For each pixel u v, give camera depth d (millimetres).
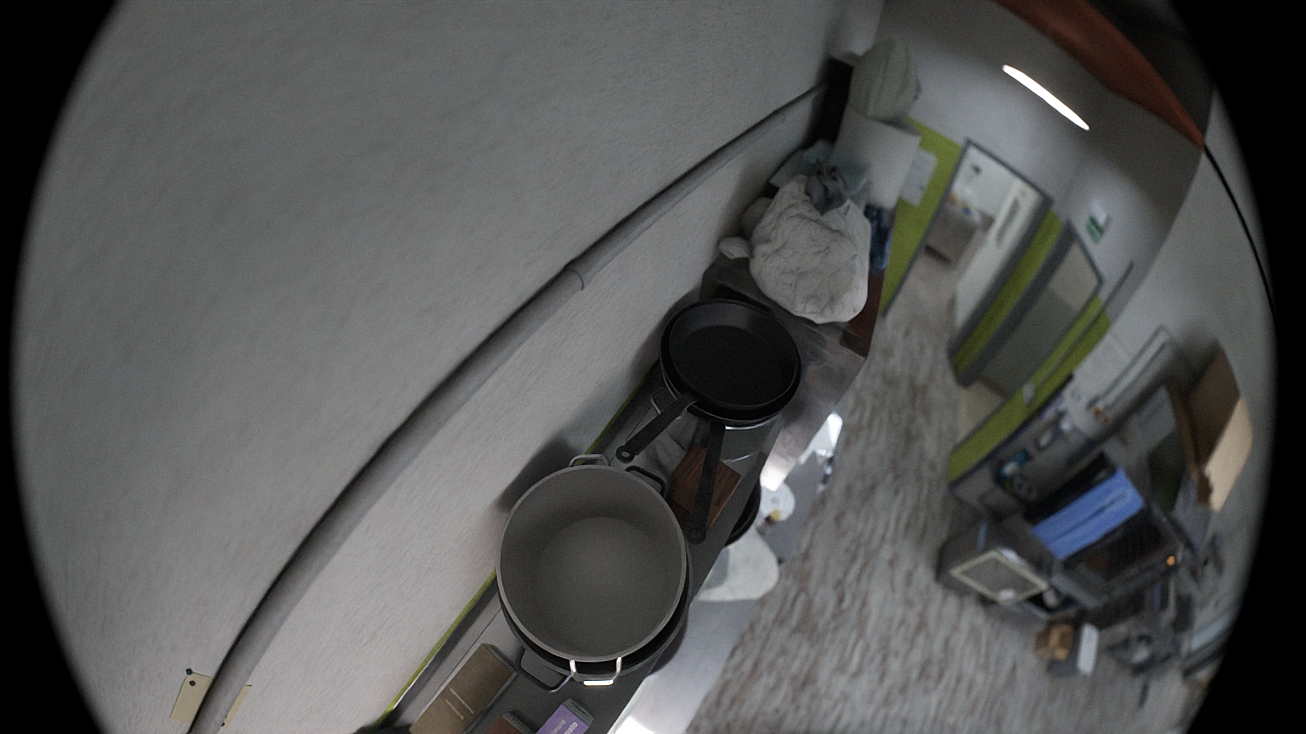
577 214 393
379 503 308
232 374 148
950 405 3295
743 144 646
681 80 423
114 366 64
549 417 541
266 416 179
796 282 716
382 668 389
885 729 1746
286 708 225
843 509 2720
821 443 1929
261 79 95
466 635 555
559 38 249
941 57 1958
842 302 658
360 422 260
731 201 809
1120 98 787
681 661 1461
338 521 245
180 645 104
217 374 137
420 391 309
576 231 405
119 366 68
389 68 158
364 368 246
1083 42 660
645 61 350
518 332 363
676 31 360
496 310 354
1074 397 1531
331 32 114
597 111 336
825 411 890
